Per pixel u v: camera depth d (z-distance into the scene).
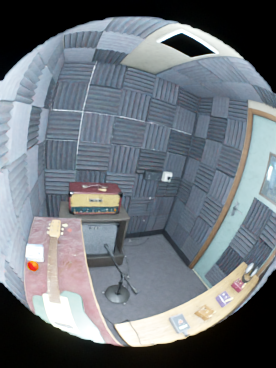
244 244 0.961
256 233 0.858
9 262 0.319
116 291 1.125
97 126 1.308
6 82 0.181
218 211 1.317
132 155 1.528
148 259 1.693
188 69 0.848
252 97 0.729
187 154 1.764
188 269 1.565
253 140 0.961
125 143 1.449
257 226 0.868
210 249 1.387
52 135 1.176
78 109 1.169
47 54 0.401
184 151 1.755
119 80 1.169
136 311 0.941
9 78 0.181
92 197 1.148
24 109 0.500
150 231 2.120
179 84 1.306
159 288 1.265
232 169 1.167
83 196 1.116
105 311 0.885
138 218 1.926
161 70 1.092
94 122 1.266
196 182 1.659
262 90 0.462
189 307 0.446
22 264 0.483
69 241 0.771
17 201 0.573
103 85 1.142
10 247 0.392
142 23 0.295
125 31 0.429
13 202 0.538
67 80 0.988
